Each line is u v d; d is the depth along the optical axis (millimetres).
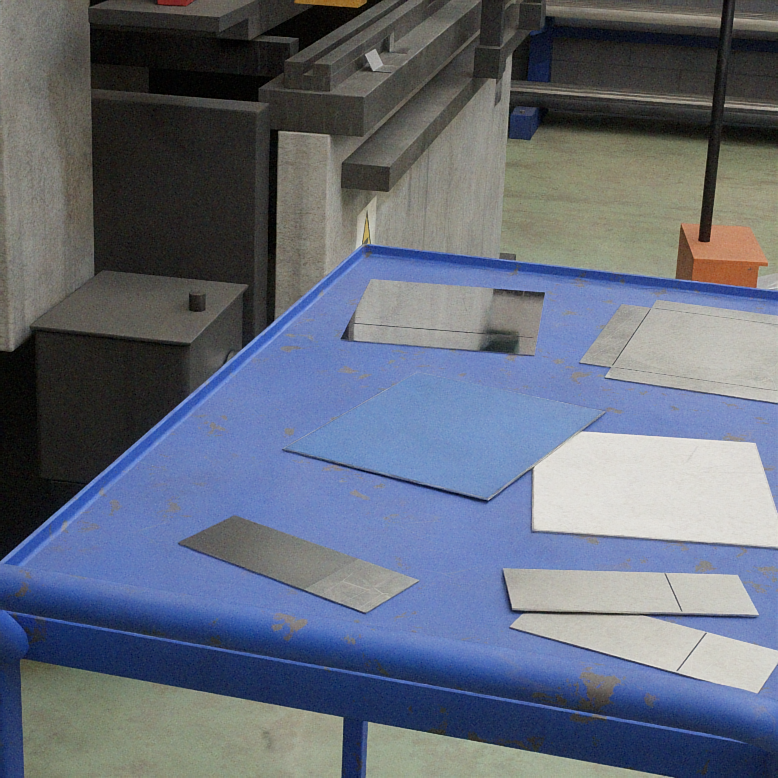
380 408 1456
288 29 4647
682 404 1500
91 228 2605
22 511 2807
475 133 4038
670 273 4839
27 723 2516
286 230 2632
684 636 1101
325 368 1550
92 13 2305
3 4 2210
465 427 1420
